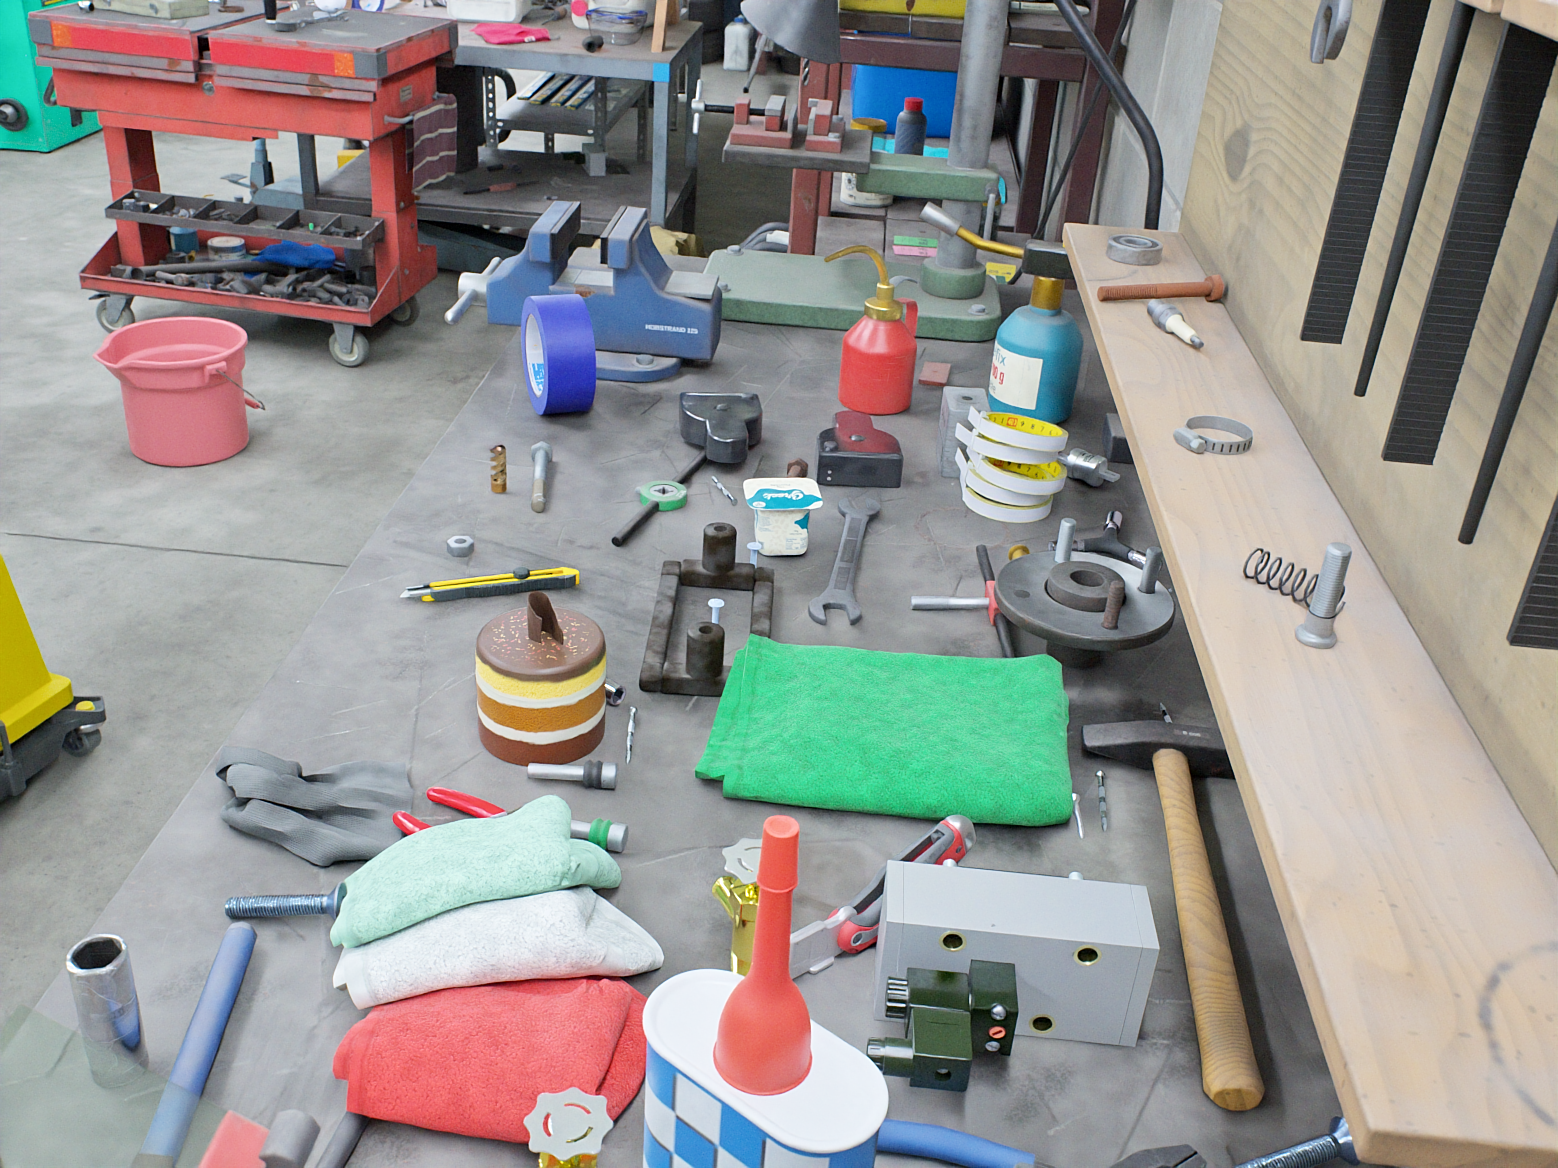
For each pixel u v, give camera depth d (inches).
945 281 70.26
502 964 29.26
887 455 54.14
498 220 168.70
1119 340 42.34
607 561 48.12
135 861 85.01
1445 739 25.15
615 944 31.27
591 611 45.25
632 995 29.47
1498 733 24.57
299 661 41.77
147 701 98.95
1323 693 26.20
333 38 139.35
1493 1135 17.65
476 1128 27.35
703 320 62.06
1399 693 26.36
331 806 35.41
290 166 222.90
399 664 41.97
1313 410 36.09
